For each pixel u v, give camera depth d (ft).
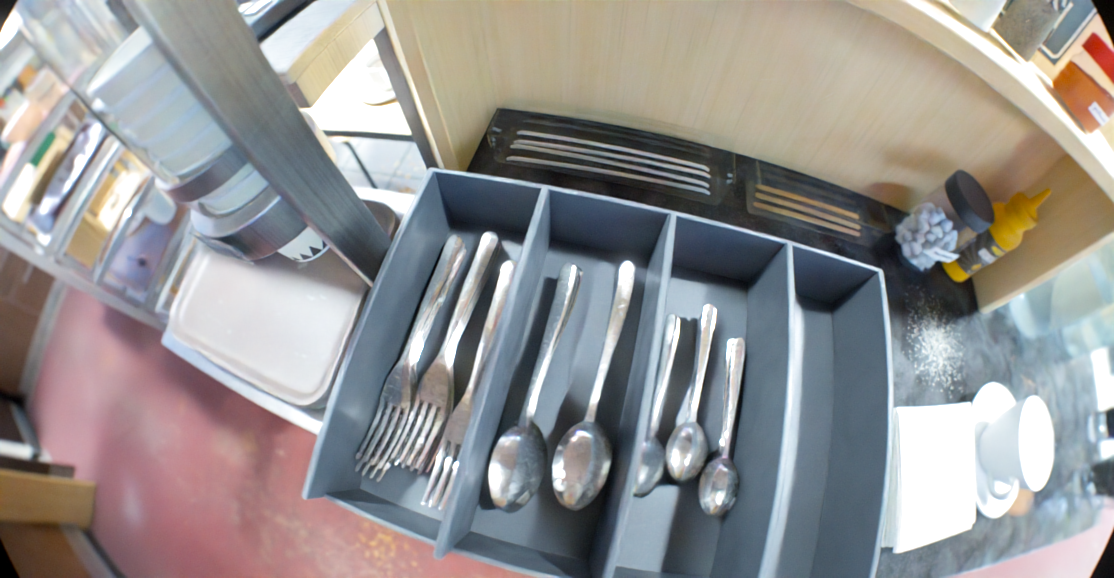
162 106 0.340
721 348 0.952
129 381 3.690
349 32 0.812
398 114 2.106
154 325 1.903
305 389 1.455
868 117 0.894
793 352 0.708
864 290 0.835
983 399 0.785
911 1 0.340
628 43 0.977
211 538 2.931
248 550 2.942
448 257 1.007
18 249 0.748
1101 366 3.088
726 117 1.119
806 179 1.208
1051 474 0.629
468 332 0.982
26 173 1.936
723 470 0.777
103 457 3.114
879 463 0.615
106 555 2.387
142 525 2.805
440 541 0.578
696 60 0.964
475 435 0.664
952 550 0.633
